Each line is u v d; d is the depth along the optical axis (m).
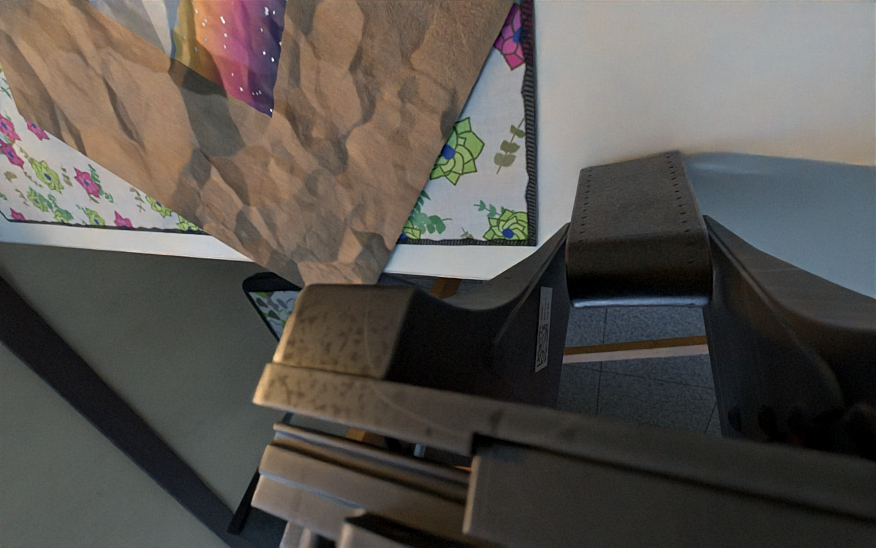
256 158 0.208
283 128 0.189
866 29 0.103
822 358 0.051
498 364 0.071
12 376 0.662
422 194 0.183
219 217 0.250
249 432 1.138
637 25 0.119
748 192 0.134
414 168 0.175
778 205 0.133
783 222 0.136
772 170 0.128
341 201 0.203
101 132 0.244
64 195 0.310
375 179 0.186
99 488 0.793
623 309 1.057
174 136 0.221
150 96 0.210
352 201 0.200
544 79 0.137
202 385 0.989
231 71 0.181
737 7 0.109
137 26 0.186
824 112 0.115
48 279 0.697
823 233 0.133
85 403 0.748
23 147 0.291
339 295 0.050
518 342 0.082
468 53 0.139
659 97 0.128
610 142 0.141
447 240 0.193
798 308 0.060
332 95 0.169
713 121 0.126
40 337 0.680
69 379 0.722
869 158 0.117
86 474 0.771
